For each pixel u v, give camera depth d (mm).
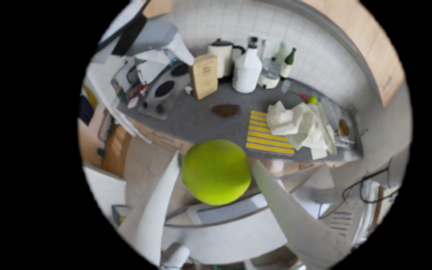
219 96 484
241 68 404
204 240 173
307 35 366
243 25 410
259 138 406
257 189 943
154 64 411
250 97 514
